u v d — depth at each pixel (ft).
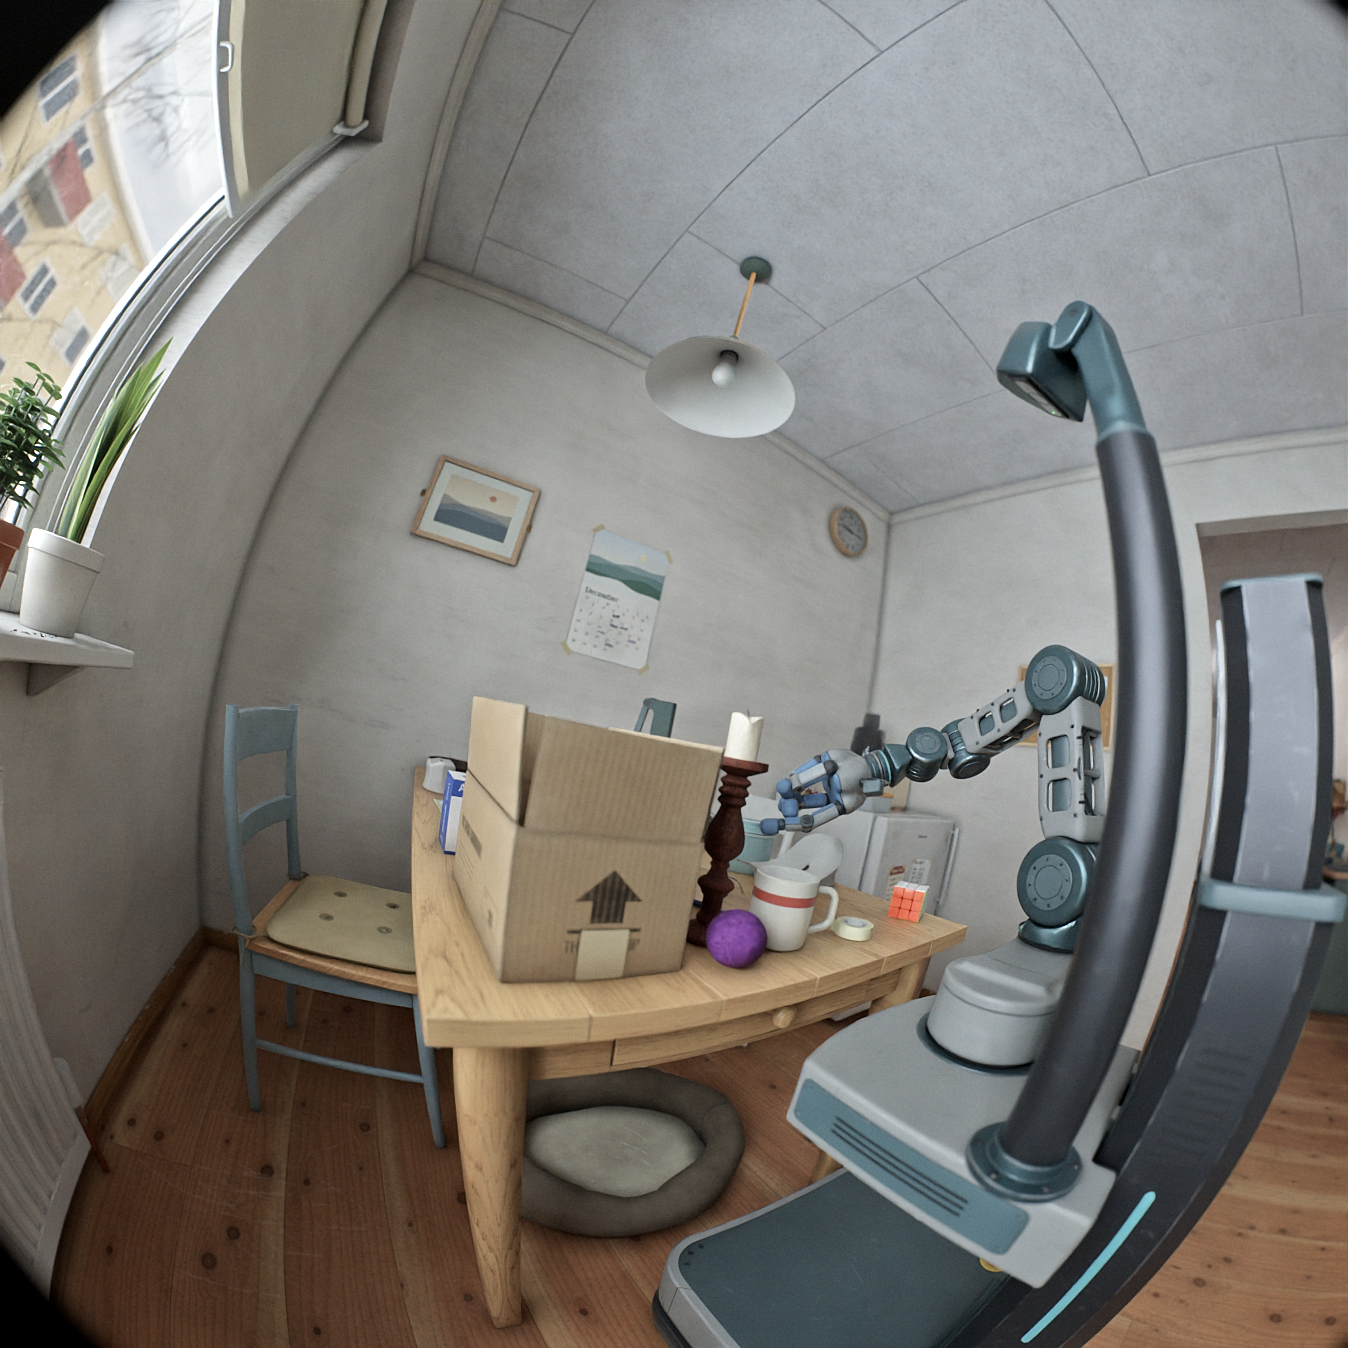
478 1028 0.851
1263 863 0.519
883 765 2.289
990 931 5.228
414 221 2.763
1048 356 0.964
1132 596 0.736
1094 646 5.029
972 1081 0.938
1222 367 2.556
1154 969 3.326
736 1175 2.261
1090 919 0.678
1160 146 0.977
